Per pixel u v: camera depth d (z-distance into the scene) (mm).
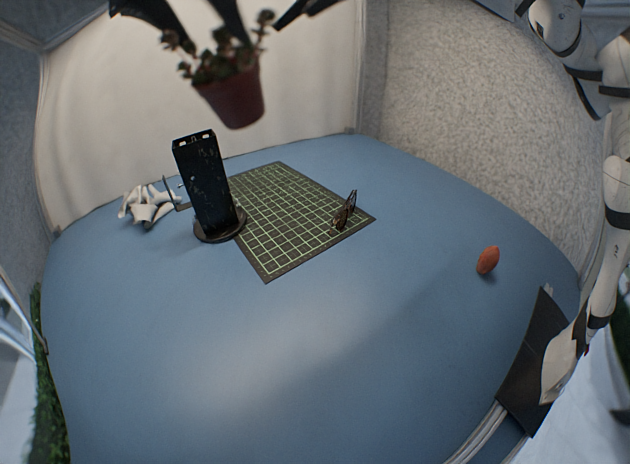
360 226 486
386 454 164
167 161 683
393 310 327
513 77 513
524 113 567
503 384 173
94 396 148
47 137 243
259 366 262
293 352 280
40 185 302
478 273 374
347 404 223
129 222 507
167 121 602
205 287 359
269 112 810
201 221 426
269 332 302
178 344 274
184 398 213
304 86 822
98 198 574
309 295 353
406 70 1007
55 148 322
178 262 402
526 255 402
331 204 552
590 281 295
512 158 730
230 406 216
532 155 622
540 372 151
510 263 387
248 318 319
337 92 925
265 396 231
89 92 338
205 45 524
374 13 826
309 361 270
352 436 190
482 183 928
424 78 945
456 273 378
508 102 618
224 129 756
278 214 520
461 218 518
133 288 343
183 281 367
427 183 663
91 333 247
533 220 719
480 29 482
